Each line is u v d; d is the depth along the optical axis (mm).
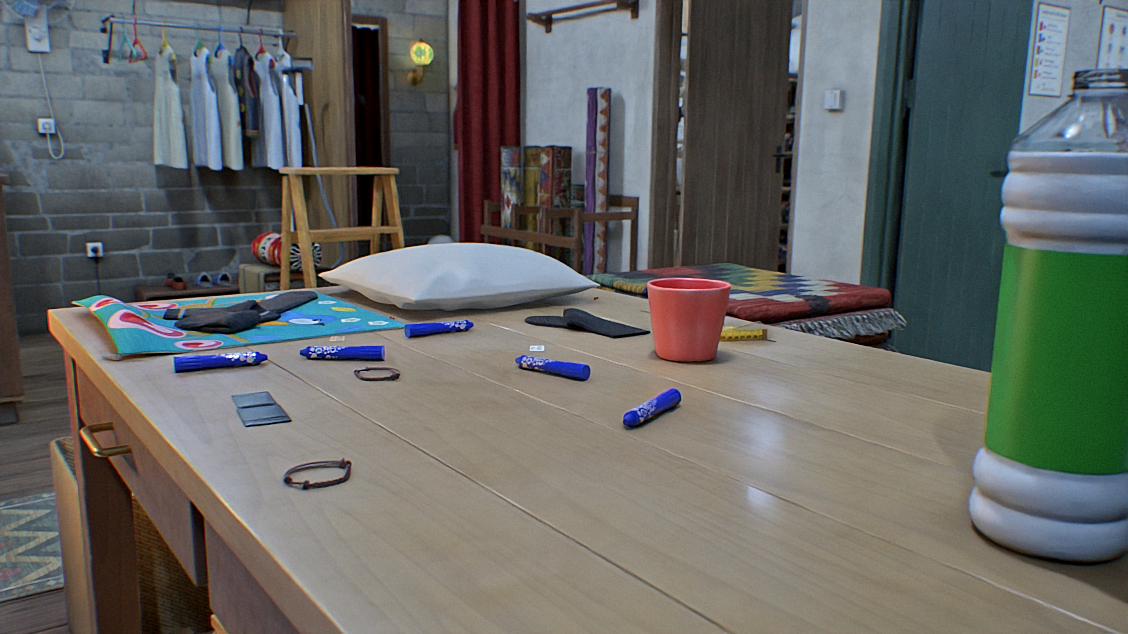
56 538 2421
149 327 1218
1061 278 573
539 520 665
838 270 3760
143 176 5166
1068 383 580
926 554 614
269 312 1397
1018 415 604
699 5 4553
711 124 4755
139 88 5081
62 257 4996
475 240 5375
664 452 813
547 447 822
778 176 5220
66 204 4964
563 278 1550
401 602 540
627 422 873
